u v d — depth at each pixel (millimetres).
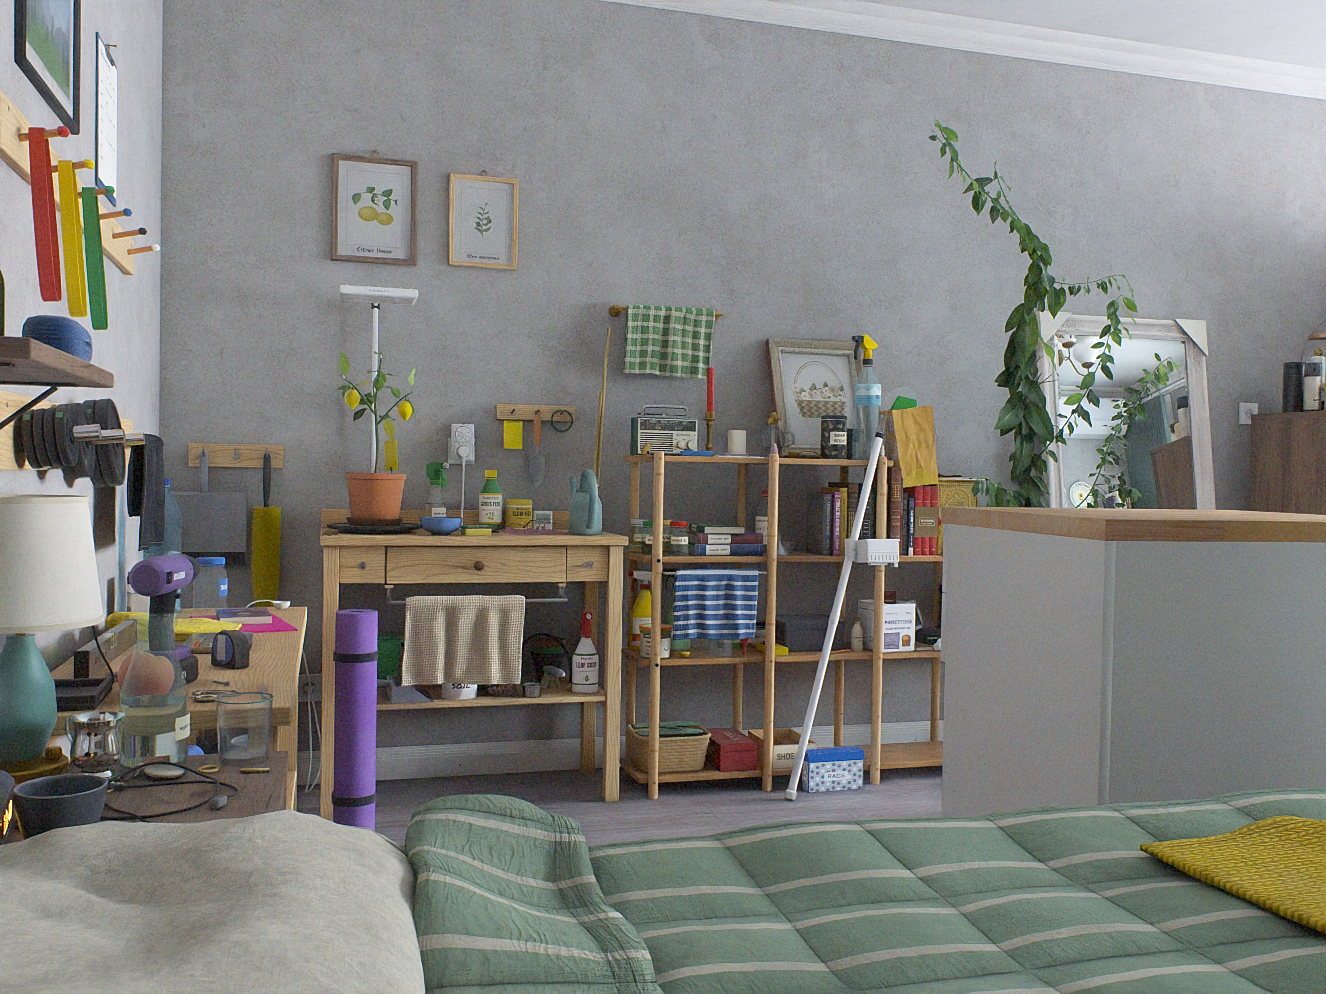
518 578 3337
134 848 923
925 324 4125
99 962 721
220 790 1451
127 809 1365
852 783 3604
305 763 3550
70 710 1710
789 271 3972
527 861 1109
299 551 3542
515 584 3734
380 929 834
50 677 1512
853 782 3605
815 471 4020
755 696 3980
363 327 3577
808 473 4013
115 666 2091
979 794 2407
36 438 1778
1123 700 1988
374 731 3022
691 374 3809
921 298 4118
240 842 921
